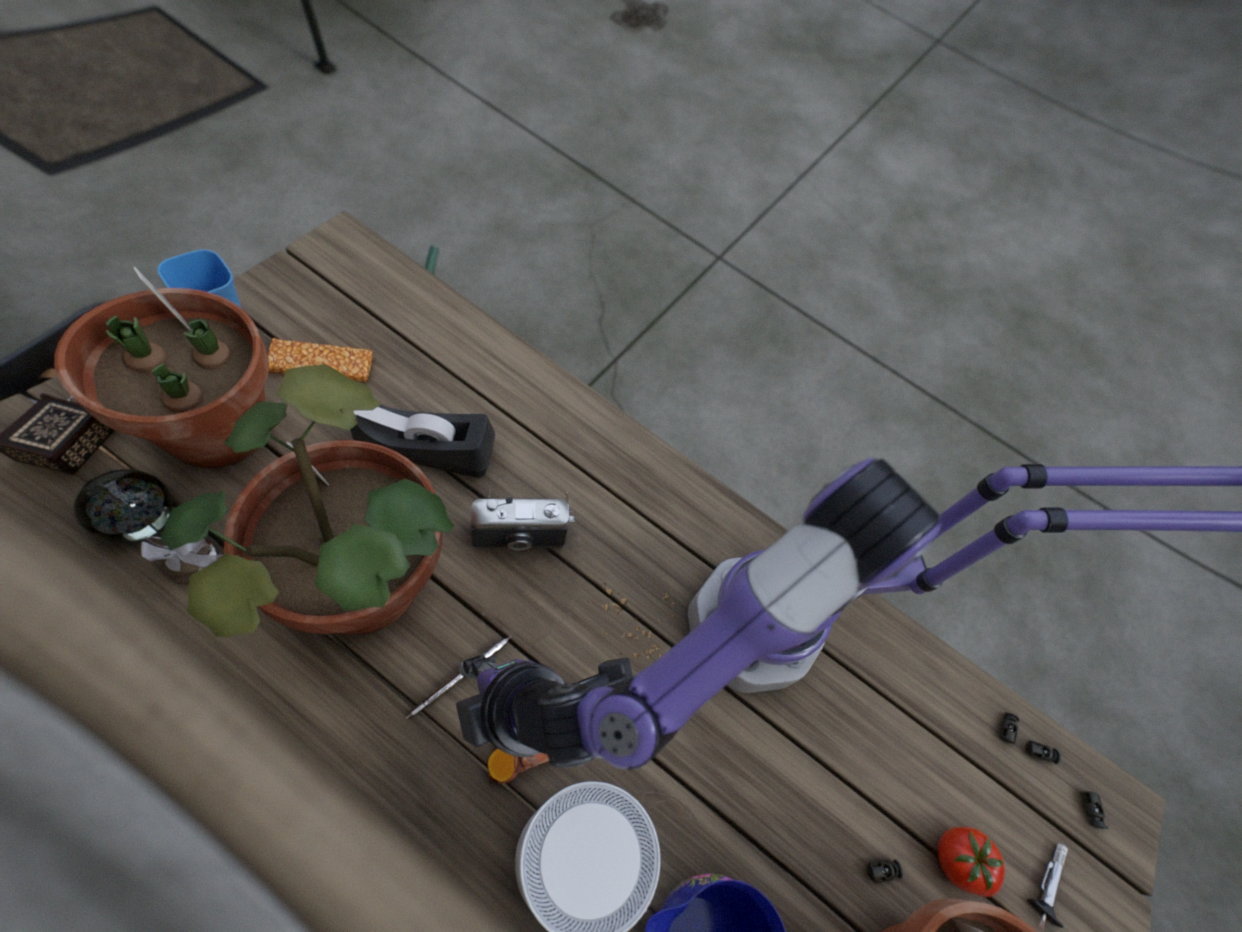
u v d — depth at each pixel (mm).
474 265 2133
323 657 745
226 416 717
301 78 2381
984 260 2542
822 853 738
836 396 2132
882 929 717
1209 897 1644
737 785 755
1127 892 779
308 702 723
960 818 779
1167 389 2378
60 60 2195
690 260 2299
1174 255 2714
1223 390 2410
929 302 2393
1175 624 1951
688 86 2732
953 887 746
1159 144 3031
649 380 2043
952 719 830
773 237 2416
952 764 805
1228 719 1846
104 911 222
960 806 785
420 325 965
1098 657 1864
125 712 223
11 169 2002
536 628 796
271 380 887
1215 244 2769
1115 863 789
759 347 2173
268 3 2514
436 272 2096
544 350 2029
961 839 732
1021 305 2462
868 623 869
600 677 608
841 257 2425
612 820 587
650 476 914
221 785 217
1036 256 2600
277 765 223
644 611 827
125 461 810
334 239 1009
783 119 2736
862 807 766
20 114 2079
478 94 2502
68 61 2200
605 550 855
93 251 1928
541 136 2456
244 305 933
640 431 945
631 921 555
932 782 792
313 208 2130
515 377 951
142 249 1958
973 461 2102
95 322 726
